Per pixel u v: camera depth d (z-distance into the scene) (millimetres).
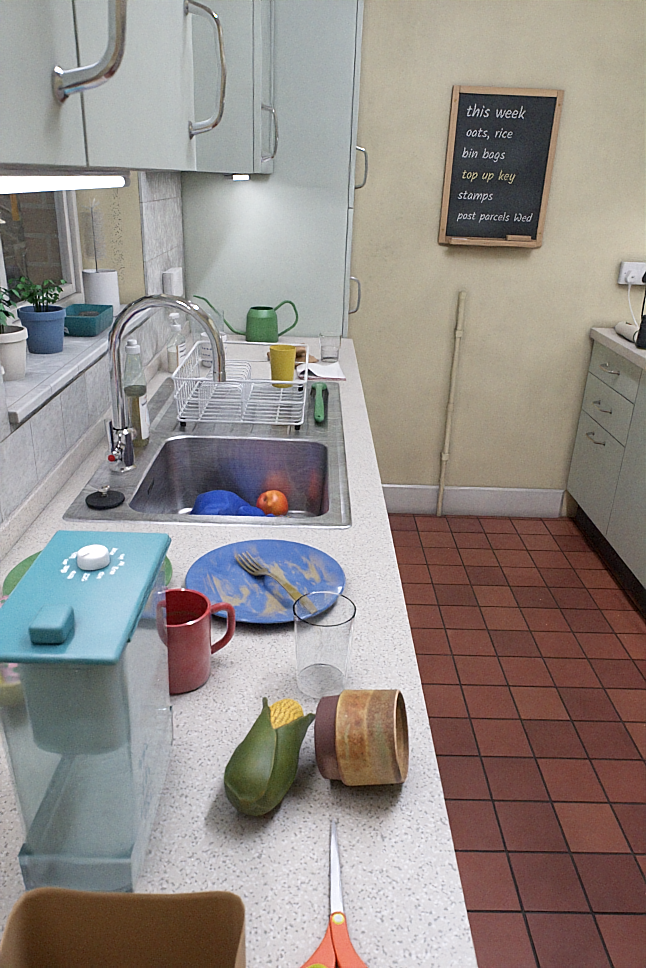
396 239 2915
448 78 2686
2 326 1259
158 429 1671
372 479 1432
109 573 587
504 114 2726
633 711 2170
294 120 2375
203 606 845
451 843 652
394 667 884
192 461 1638
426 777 723
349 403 1905
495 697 2206
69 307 1708
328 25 2268
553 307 3030
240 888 604
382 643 929
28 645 496
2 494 1098
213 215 2491
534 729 2084
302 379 2110
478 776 1911
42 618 498
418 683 858
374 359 3114
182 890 600
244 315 2630
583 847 1717
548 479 3349
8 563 1079
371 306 3022
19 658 486
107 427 1312
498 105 2714
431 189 2841
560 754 1995
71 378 1354
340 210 2488
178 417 1679
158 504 1508
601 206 2871
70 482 1363
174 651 796
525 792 1866
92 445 1516
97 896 413
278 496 1599
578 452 3211
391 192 2844
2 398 1088
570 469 3304
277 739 683
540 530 3282
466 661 2365
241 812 659
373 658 899
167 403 1844
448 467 3321
